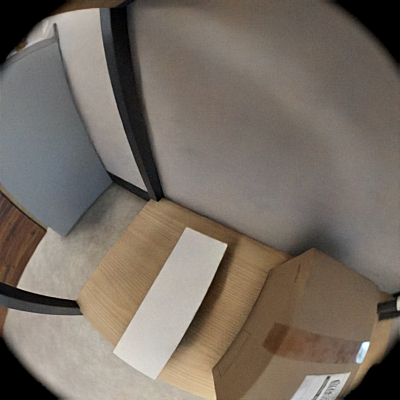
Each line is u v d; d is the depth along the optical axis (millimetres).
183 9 75
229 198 370
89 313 255
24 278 334
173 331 209
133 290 322
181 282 276
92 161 601
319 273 168
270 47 94
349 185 161
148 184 436
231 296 320
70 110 362
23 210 308
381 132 71
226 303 309
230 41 108
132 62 180
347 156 136
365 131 92
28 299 101
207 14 79
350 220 197
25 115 180
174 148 331
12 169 206
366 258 213
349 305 117
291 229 328
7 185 197
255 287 331
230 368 148
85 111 380
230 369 144
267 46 95
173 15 87
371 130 83
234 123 214
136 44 143
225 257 388
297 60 90
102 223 620
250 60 122
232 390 84
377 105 54
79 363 178
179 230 439
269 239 414
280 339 120
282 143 195
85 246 538
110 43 111
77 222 615
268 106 164
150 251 396
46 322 244
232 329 264
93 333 303
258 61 118
